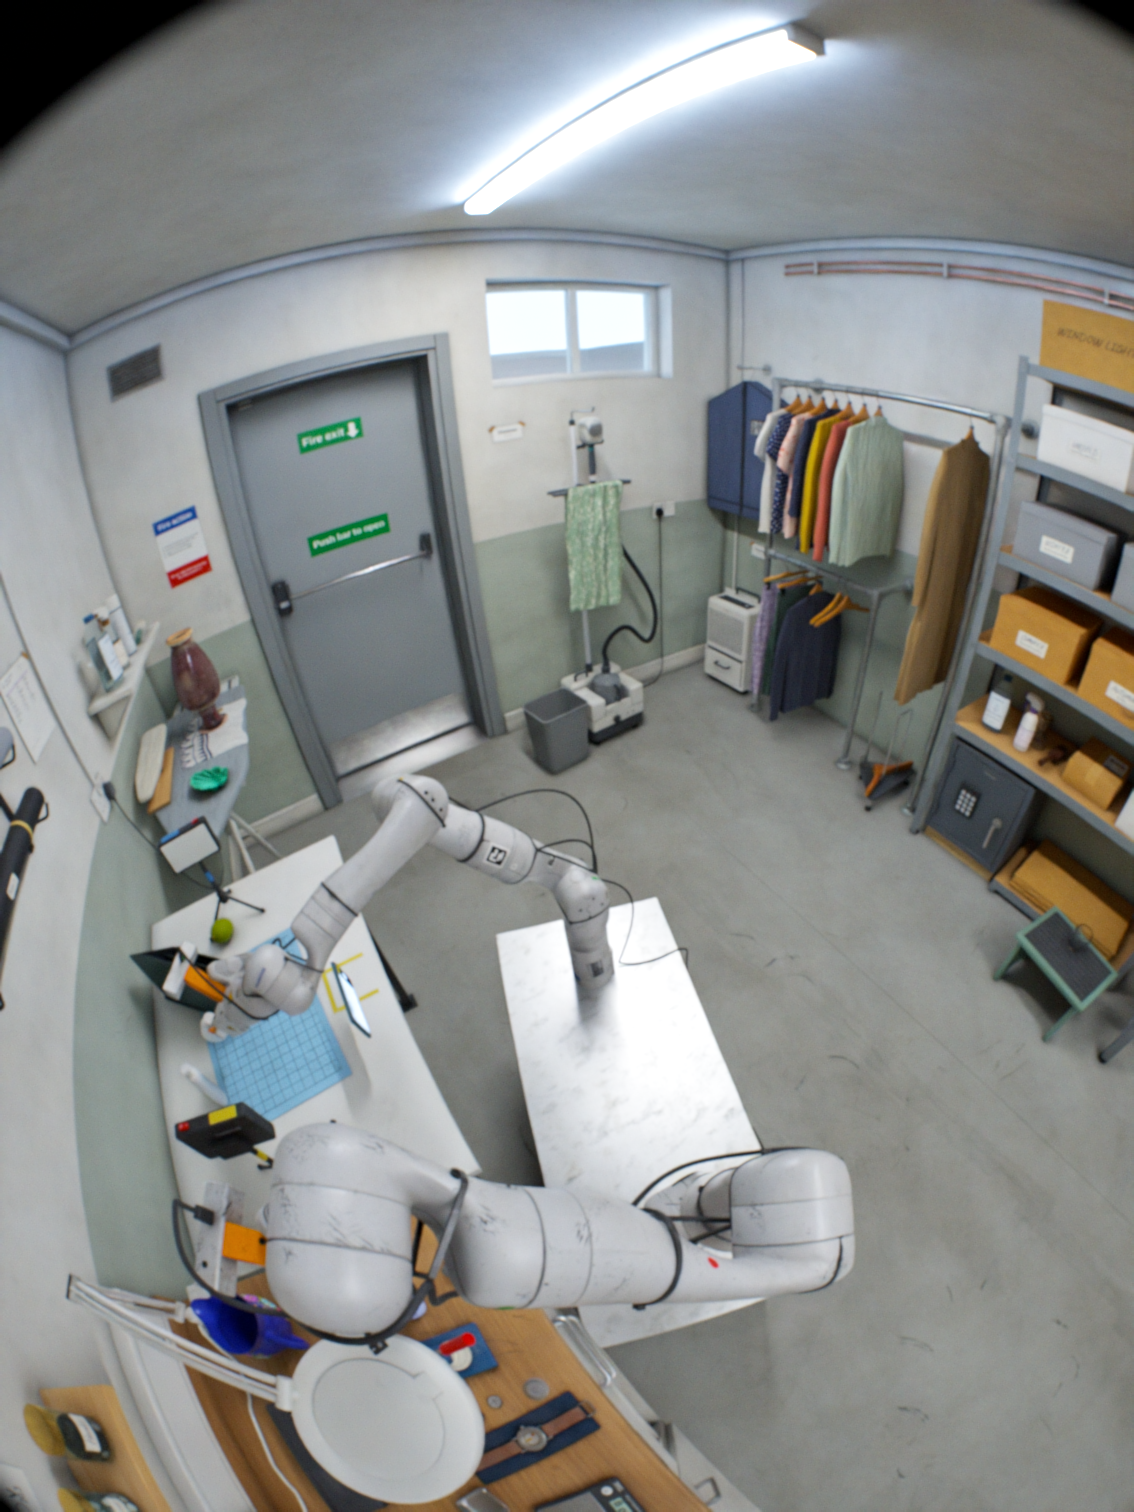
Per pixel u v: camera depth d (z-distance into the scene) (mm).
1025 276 1138
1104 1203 1207
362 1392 276
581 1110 1084
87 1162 512
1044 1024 1751
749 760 2946
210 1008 1012
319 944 688
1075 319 939
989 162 550
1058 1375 821
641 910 1467
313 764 2573
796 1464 814
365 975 1137
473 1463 244
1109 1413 632
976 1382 896
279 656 2188
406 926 2207
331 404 1843
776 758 2955
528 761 2985
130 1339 317
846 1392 965
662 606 3343
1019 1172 1370
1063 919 1777
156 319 1016
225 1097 884
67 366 867
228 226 720
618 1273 241
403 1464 230
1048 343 1072
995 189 689
